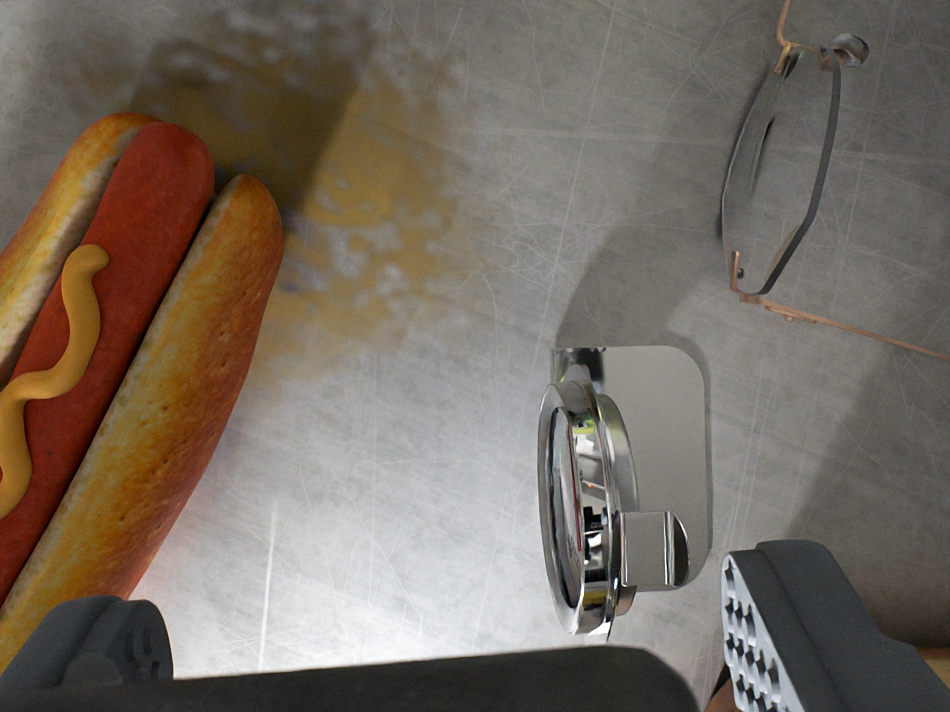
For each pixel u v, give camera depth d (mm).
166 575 246
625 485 188
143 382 198
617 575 180
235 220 197
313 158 238
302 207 239
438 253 240
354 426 243
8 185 240
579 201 238
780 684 87
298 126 238
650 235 239
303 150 238
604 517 184
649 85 236
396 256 239
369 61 237
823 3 234
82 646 97
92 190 197
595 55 236
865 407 241
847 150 237
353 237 239
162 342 197
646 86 236
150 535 216
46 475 200
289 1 236
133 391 198
